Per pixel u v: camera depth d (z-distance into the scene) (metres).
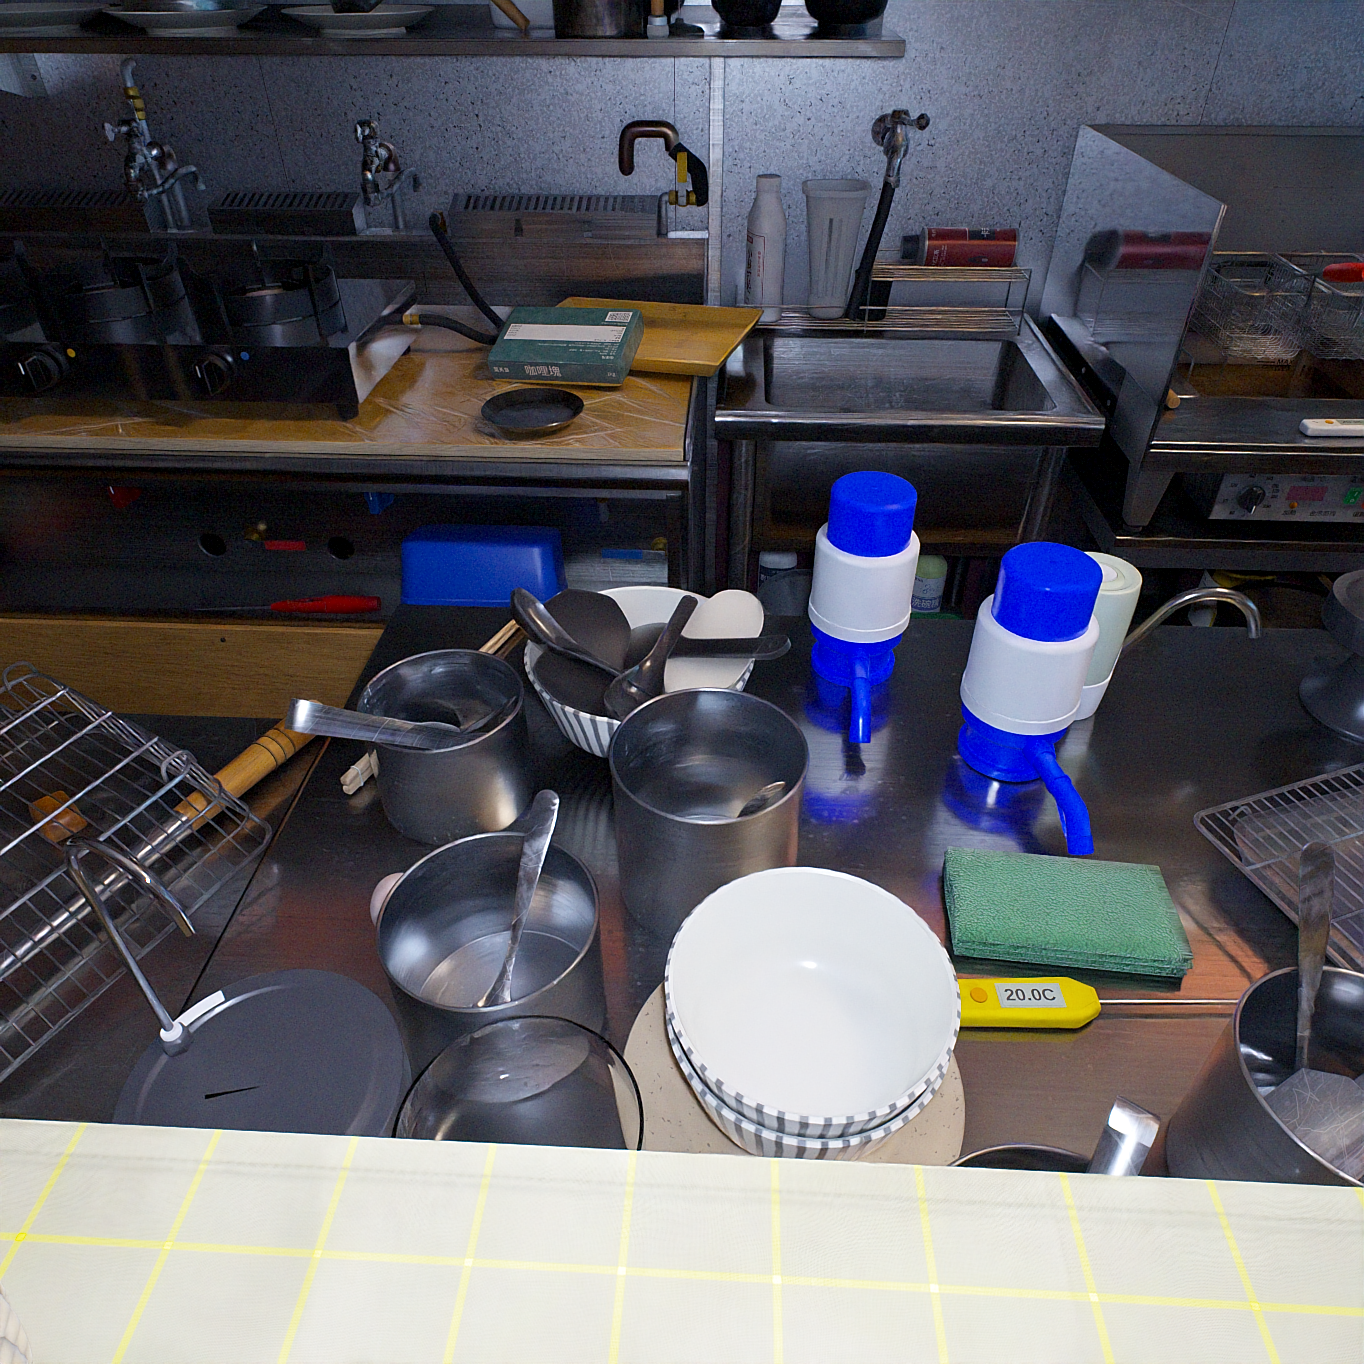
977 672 0.753
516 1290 0.208
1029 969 0.647
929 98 1.614
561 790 0.783
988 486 1.531
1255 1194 0.224
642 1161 0.230
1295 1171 0.443
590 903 0.599
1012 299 1.805
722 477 2.061
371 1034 0.489
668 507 1.331
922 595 2.033
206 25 1.421
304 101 1.664
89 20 1.500
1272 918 0.681
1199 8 1.520
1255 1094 0.454
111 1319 0.204
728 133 1.660
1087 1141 0.555
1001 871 0.688
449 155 1.704
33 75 1.656
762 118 1.644
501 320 1.669
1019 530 1.577
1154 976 0.643
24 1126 0.237
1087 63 1.572
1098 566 0.706
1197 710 0.863
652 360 1.469
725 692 0.680
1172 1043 0.604
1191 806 0.768
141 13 1.371
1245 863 0.703
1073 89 1.595
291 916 0.683
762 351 1.665
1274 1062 0.562
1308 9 1.514
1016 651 0.712
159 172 1.717
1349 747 0.824
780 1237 0.217
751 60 1.593
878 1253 0.214
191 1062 0.476
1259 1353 0.199
